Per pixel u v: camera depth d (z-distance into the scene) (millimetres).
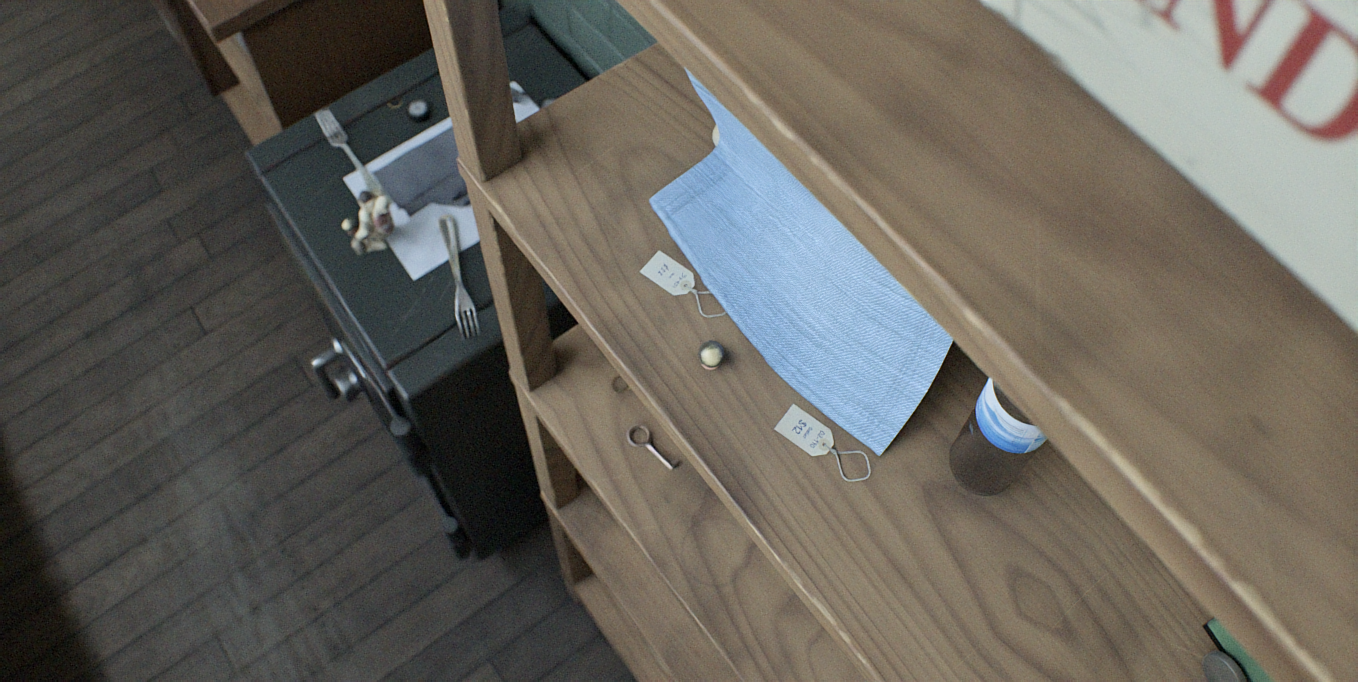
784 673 1011
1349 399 335
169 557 1947
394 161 1480
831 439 730
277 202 1454
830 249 748
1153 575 682
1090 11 239
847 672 1011
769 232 804
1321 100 199
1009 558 688
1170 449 327
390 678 1844
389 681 1841
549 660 1865
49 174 2403
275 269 2269
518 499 1770
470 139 796
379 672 1849
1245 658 616
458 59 718
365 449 2063
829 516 703
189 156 2426
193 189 2378
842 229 719
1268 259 363
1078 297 354
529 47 1597
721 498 725
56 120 2487
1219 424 331
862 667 660
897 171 380
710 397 746
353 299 1374
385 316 1361
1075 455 341
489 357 1362
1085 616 668
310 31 1538
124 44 2613
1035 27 257
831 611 671
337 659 1859
